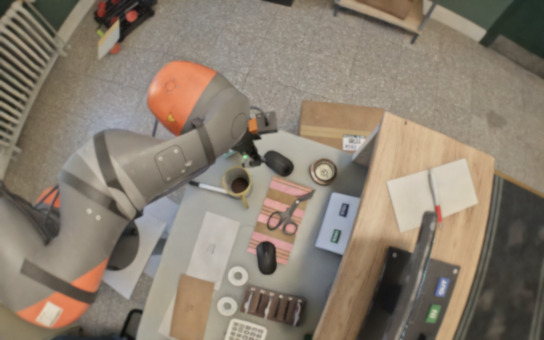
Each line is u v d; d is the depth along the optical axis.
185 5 2.051
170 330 0.848
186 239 0.922
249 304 0.839
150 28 2.006
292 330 0.849
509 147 1.745
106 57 1.958
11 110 1.572
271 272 0.867
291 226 0.924
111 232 0.388
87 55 1.974
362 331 0.537
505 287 1.499
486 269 1.543
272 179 0.960
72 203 0.356
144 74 1.906
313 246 0.912
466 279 0.563
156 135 1.796
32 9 1.533
